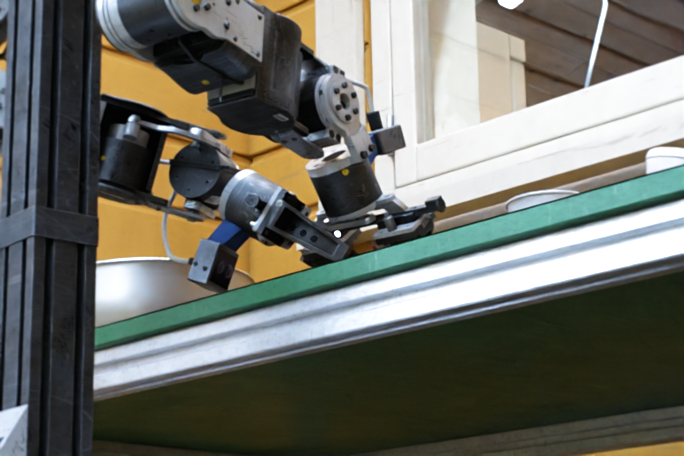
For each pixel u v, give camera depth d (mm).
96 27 1357
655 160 1735
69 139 1314
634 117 2228
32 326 1251
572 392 1807
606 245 1096
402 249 1216
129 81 2677
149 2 1210
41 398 1253
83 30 1359
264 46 1309
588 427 2005
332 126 1376
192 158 1499
